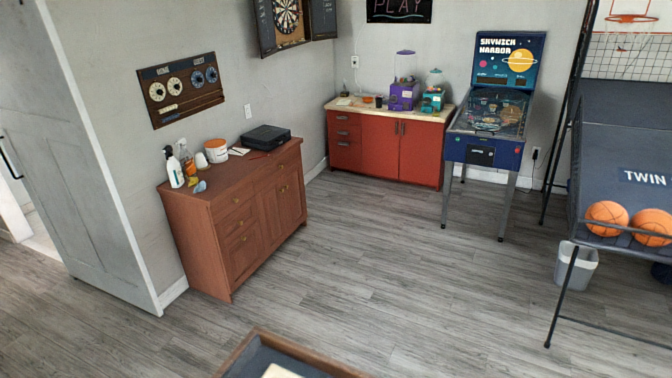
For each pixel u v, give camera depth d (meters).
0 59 1.963
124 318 2.537
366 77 4.071
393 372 2.110
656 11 2.741
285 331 2.387
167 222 2.507
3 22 1.797
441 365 2.135
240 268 2.596
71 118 1.892
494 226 3.268
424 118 3.481
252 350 1.394
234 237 2.476
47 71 1.816
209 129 2.694
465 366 2.124
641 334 2.258
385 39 3.794
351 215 3.513
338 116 3.888
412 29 3.634
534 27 3.181
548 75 3.293
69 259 2.787
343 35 3.975
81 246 2.597
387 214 3.502
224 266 2.437
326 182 4.099
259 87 3.105
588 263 2.439
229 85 2.793
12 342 2.402
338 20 3.926
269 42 2.938
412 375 2.090
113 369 2.201
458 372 2.094
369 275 2.800
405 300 2.571
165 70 2.265
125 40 2.034
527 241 3.070
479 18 3.336
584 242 1.877
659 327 2.296
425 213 3.490
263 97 3.175
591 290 2.579
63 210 2.462
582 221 1.829
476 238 3.133
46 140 2.134
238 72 2.854
